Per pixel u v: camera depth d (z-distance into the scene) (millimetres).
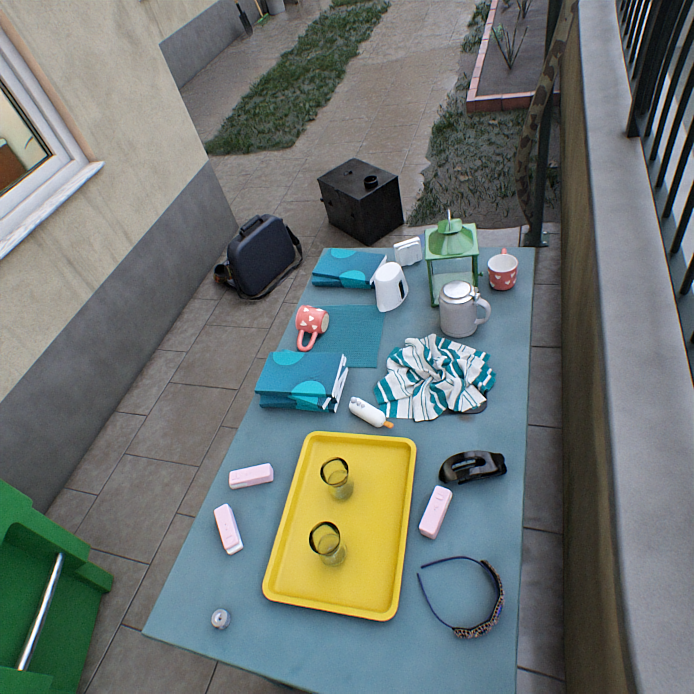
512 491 984
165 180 2651
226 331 2638
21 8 1886
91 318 2253
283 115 4470
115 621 1720
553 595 1484
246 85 5318
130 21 2358
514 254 1458
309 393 1171
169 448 2183
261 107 4738
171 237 2720
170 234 2711
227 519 1049
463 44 4686
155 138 2563
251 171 3883
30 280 1963
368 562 950
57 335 2094
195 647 917
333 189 2782
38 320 2007
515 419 1090
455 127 3571
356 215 2772
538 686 1351
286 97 4806
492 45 4394
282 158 3920
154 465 2139
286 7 7392
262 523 1055
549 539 1593
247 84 5334
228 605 956
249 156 4078
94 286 2257
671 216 1007
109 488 2109
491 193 2964
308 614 913
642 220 1131
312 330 1371
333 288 1536
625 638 632
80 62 2115
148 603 1737
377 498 1032
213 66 6088
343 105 4372
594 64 1729
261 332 2571
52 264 2050
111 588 1804
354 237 2951
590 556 1040
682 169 931
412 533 971
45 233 2011
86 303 2222
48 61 1980
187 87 5732
